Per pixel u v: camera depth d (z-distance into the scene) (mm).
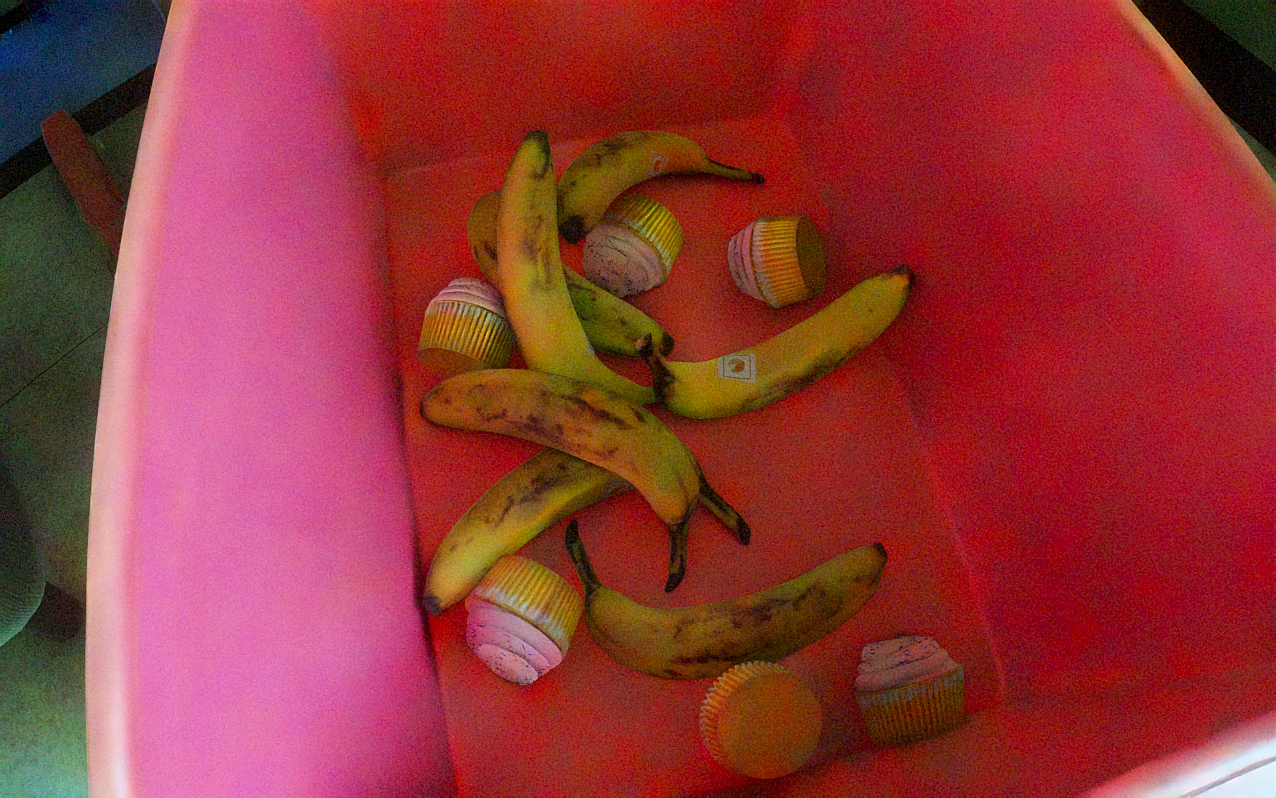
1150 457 306
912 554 469
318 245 395
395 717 346
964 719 384
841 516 481
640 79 576
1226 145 238
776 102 620
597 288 517
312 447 325
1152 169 278
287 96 384
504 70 545
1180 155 261
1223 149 239
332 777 260
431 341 479
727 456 500
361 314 458
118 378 192
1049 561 385
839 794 276
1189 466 283
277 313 315
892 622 451
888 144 486
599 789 411
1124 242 303
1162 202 276
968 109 397
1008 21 346
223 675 206
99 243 568
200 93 267
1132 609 323
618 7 515
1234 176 237
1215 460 268
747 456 500
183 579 199
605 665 443
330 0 466
